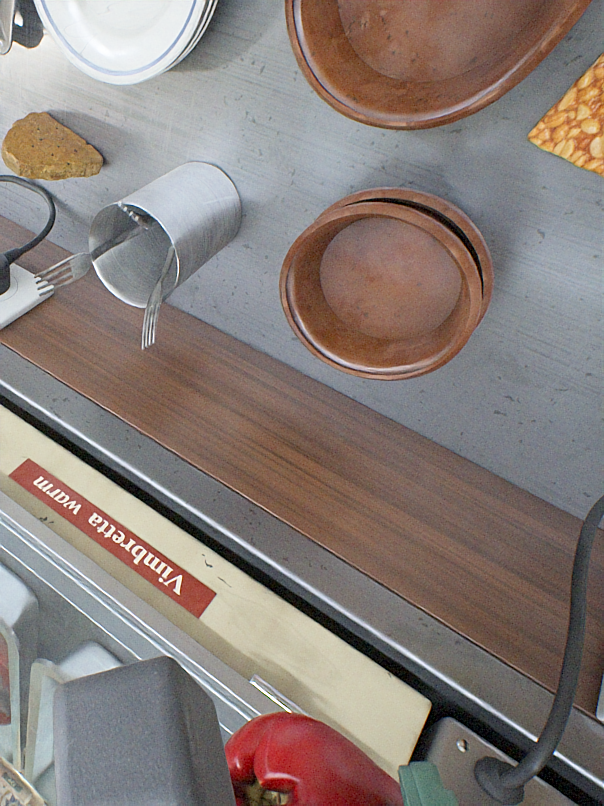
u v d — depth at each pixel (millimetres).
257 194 478
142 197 447
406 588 408
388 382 493
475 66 348
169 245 535
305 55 373
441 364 394
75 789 100
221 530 432
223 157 479
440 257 388
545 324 400
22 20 527
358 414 510
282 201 468
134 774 97
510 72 320
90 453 483
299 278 435
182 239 441
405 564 420
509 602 406
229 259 524
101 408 499
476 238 367
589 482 436
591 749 352
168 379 524
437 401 476
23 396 503
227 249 520
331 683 371
